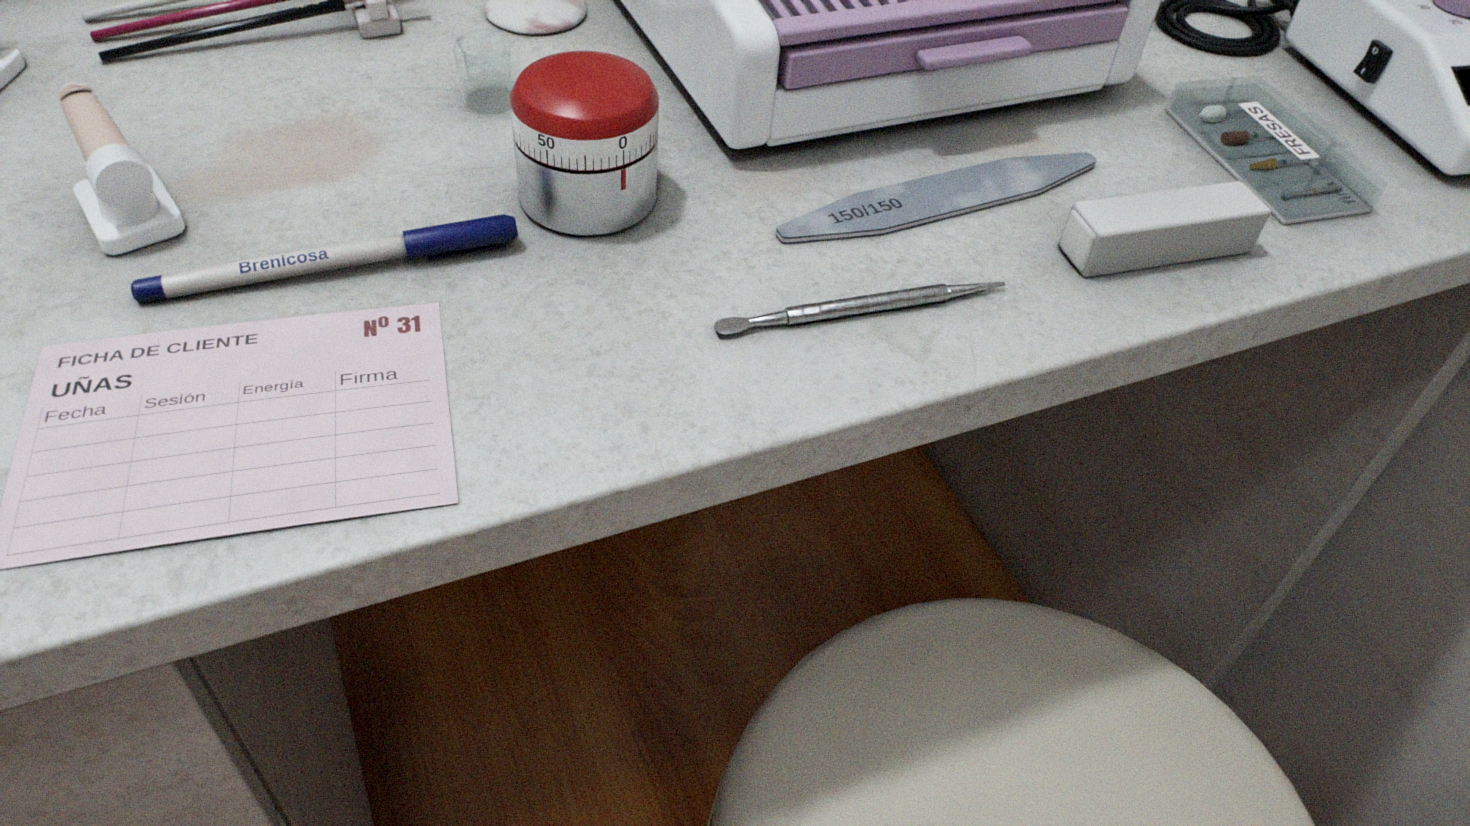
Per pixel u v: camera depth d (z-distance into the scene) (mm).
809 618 1237
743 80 477
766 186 504
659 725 1131
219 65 544
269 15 556
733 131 496
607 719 1132
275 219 461
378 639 1176
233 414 381
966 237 488
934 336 439
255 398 387
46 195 461
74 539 339
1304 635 975
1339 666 945
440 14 597
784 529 1323
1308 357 814
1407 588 859
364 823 870
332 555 344
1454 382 779
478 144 510
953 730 582
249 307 421
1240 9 664
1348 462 803
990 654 619
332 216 465
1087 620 652
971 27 506
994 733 583
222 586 333
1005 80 539
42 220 449
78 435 369
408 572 359
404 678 1146
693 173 507
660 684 1165
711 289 449
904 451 1427
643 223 477
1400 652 880
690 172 507
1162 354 461
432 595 1220
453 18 594
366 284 436
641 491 379
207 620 335
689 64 523
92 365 392
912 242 482
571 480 373
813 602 1252
